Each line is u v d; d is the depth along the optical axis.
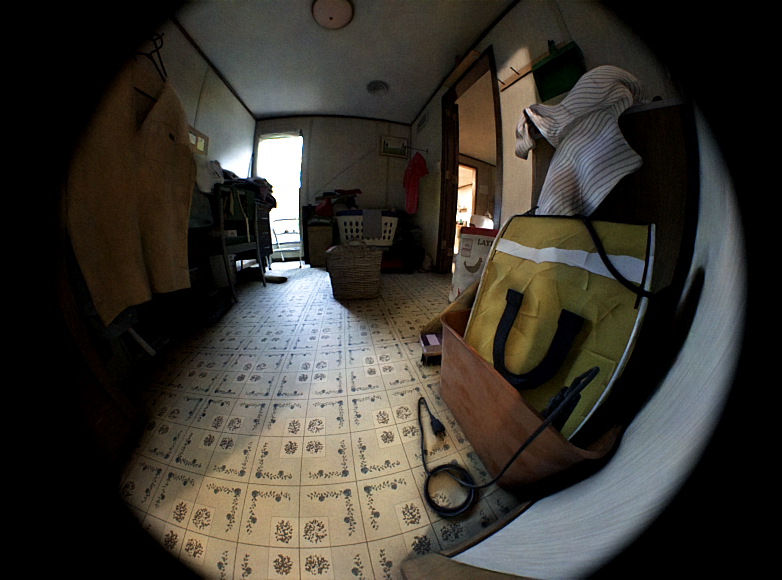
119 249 0.144
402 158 2.357
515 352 0.274
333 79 1.167
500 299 0.326
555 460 0.104
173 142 0.228
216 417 0.256
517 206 0.851
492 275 0.343
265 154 1.762
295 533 0.100
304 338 0.665
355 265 1.021
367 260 1.035
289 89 1.176
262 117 1.538
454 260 2.538
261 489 0.153
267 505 0.129
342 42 0.711
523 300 0.273
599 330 0.138
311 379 0.464
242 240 0.982
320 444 0.279
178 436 0.161
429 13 0.448
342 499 0.176
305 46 0.676
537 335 0.242
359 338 0.701
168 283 0.300
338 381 0.472
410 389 0.459
